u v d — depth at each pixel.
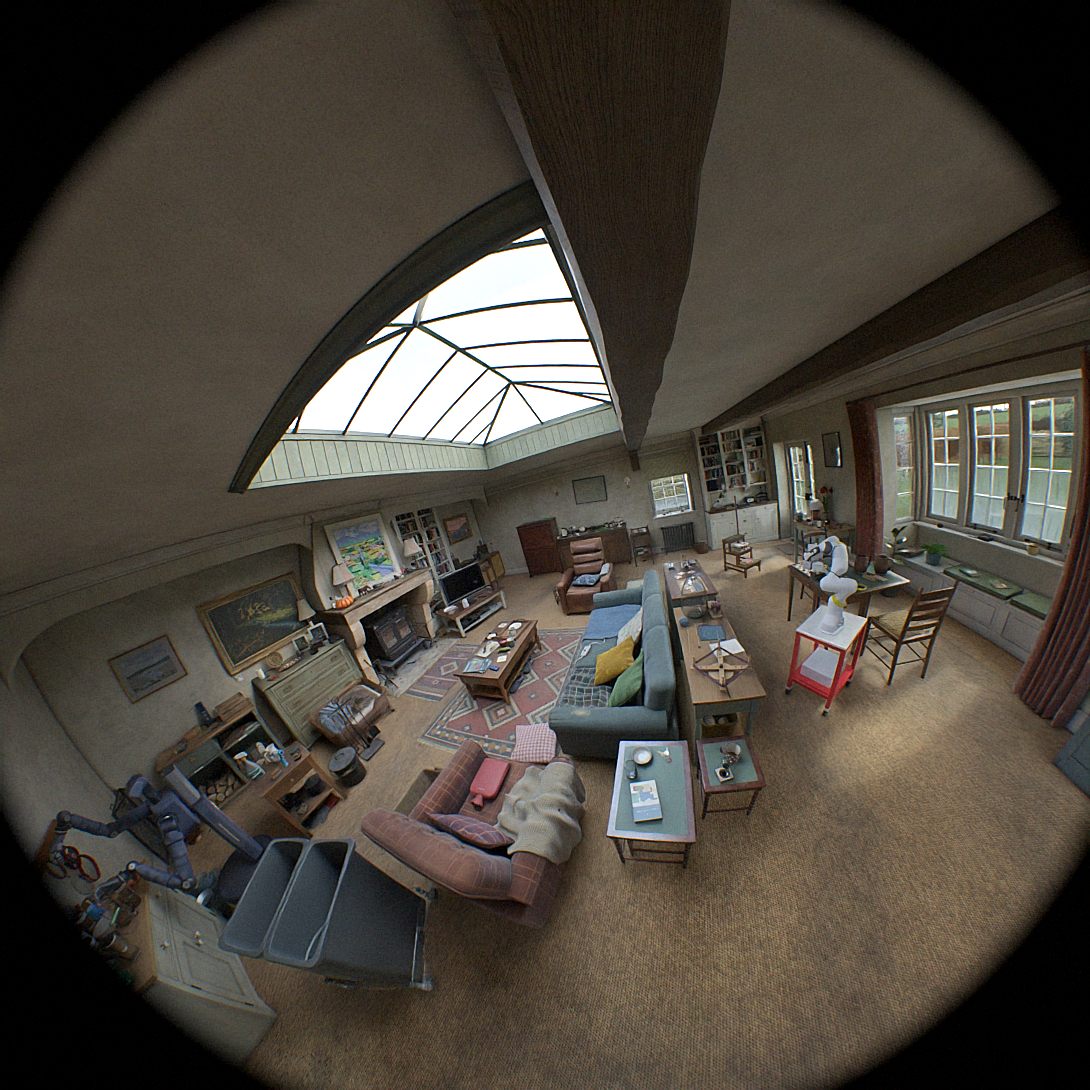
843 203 0.225
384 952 0.379
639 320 0.575
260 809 1.193
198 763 1.044
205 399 0.428
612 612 3.101
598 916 0.699
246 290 0.256
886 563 1.473
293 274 0.290
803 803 0.877
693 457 5.220
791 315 0.809
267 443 0.831
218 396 0.455
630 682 1.602
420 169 0.206
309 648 2.630
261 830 1.010
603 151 0.151
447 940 0.602
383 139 0.138
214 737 1.369
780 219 0.334
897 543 1.858
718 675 1.332
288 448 1.385
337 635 2.771
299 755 1.313
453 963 0.494
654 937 0.551
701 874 0.771
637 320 0.574
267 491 1.392
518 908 0.591
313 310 0.404
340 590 2.992
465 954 0.542
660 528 5.764
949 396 1.000
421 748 2.060
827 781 0.911
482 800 1.161
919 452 1.677
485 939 0.621
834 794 0.823
